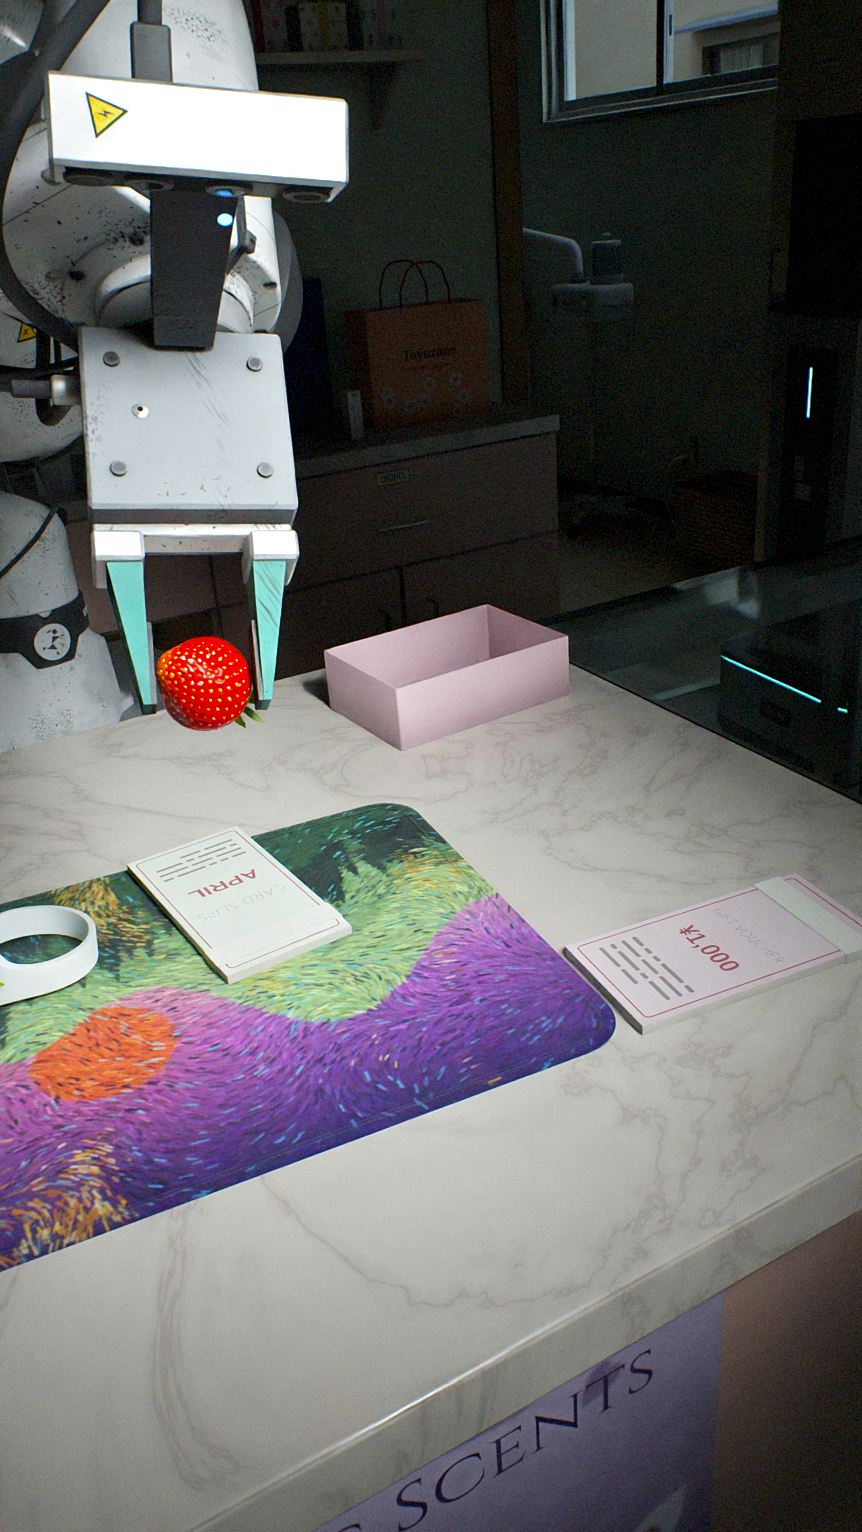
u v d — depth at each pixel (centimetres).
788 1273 57.6
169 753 90.4
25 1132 53.8
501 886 69.9
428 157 233.7
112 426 43.9
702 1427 58.4
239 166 36.1
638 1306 45.0
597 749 85.6
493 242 246.8
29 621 115.5
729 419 440.9
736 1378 58.7
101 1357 43.1
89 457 43.4
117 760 90.0
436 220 239.1
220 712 44.1
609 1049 56.2
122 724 96.2
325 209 227.5
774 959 60.5
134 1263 46.8
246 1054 57.6
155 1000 62.1
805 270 235.3
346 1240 47.1
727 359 433.5
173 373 45.1
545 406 541.7
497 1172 49.7
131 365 44.8
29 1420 41.0
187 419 44.8
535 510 225.0
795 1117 51.3
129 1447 39.9
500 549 224.2
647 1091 53.5
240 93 35.7
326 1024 59.2
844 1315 61.9
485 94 234.9
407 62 215.2
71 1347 43.5
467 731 90.1
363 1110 53.5
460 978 61.9
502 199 243.2
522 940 64.5
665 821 75.4
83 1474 39.1
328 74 219.1
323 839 76.3
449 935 65.5
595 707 92.4
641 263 459.8
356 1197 49.1
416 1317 43.6
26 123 36.7
